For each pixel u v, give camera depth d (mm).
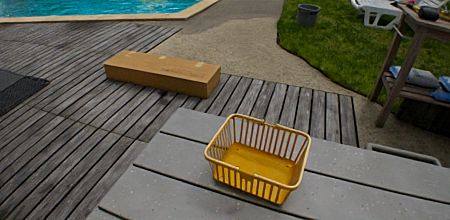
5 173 1214
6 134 1472
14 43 2860
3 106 1701
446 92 1298
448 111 1423
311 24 3126
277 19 3448
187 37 2843
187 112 646
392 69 1562
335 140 1448
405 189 446
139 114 1646
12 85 1943
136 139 1471
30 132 1491
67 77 2077
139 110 1683
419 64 2250
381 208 416
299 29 3046
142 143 1426
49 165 1275
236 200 436
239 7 3979
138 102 1761
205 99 1794
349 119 1610
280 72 2151
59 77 2079
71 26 3285
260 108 1707
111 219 403
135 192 448
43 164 1297
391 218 399
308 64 2285
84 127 1551
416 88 1454
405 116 1581
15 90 1887
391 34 2937
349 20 3474
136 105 1730
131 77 1935
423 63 2336
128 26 3181
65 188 1160
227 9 3869
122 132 1500
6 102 1755
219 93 1900
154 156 520
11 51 2639
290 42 2555
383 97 1822
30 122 1572
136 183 464
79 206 1084
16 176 1202
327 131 1514
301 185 462
